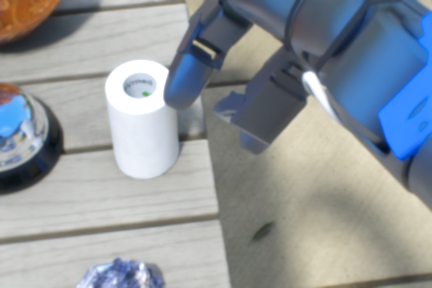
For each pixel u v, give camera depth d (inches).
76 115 26.92
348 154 60.78
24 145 24.85
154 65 24.13
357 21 16.14
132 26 28.93
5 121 24.54
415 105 14.50
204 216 25.09
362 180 59.60
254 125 20.43
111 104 23.50
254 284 55.30
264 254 56.47
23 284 23.78
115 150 25.33
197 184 25.52
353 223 57.74
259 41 66.51
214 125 62.17
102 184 25.53
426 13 17.02
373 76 15.09
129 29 28.85
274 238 57.12
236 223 57.74
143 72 24.00
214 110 21.96
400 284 55.36
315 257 56.36
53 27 28.92
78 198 25.27
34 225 24.79
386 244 56.88
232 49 66.08
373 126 15.13
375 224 57.70
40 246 24.42
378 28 15.28
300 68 19.91
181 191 25.39
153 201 25.21
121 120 23.68
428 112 14.25
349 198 58.81
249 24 21.96
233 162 60.42
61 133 26.36
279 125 20.44
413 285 55.28
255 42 66.46
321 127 62.06
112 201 25.21
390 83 14.95
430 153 14.18
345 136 61.62
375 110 15.08
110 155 26.09
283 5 19.27
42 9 26.01
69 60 28.13
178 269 24.00
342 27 16.71
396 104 14.84
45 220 24.88
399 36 14.97
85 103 27.17
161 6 29.43
